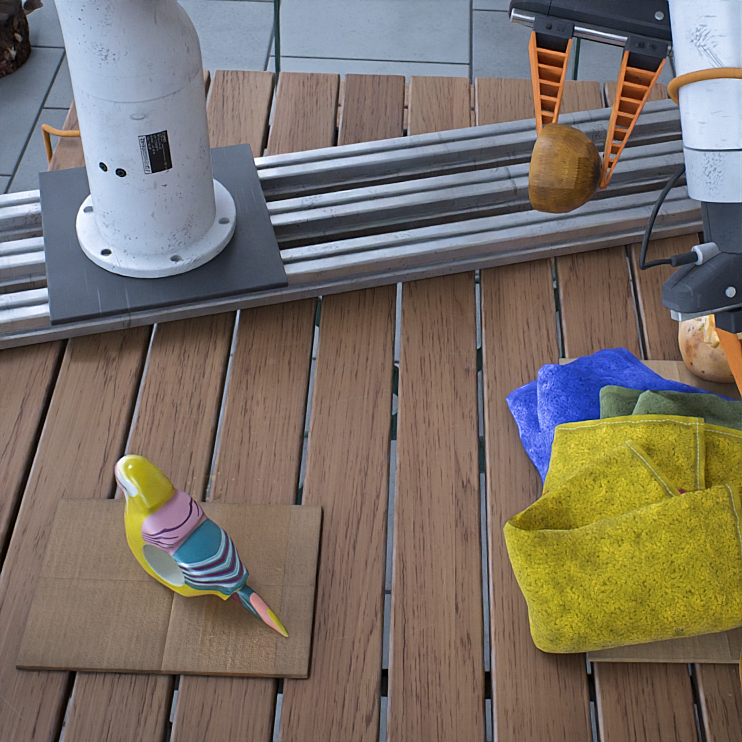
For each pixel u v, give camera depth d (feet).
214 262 3.387
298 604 2.756
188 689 2.618
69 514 2.910
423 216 3.667
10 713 2.566
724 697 2.635
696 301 2.325
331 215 3.572
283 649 2.675
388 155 3.775
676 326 3.427
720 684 2.657
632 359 3.261
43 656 2.646
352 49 8.662
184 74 3.080
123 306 3.257
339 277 3.468
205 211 3.380
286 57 8.571
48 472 3.015
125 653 2.657
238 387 3.227
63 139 3.953
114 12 2.888
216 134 3.992
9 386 3.208
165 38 3.000
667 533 2.672
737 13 2.226
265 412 3.170
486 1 9.160
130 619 2.716
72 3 2.877
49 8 8.939
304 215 3.566
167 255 3.354
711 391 3.239
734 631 2.733
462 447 3.105
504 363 3.312
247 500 2.972
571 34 2.792
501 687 2.640
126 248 3.349
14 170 7.620
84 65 3.011
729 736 2.572
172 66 3.037
